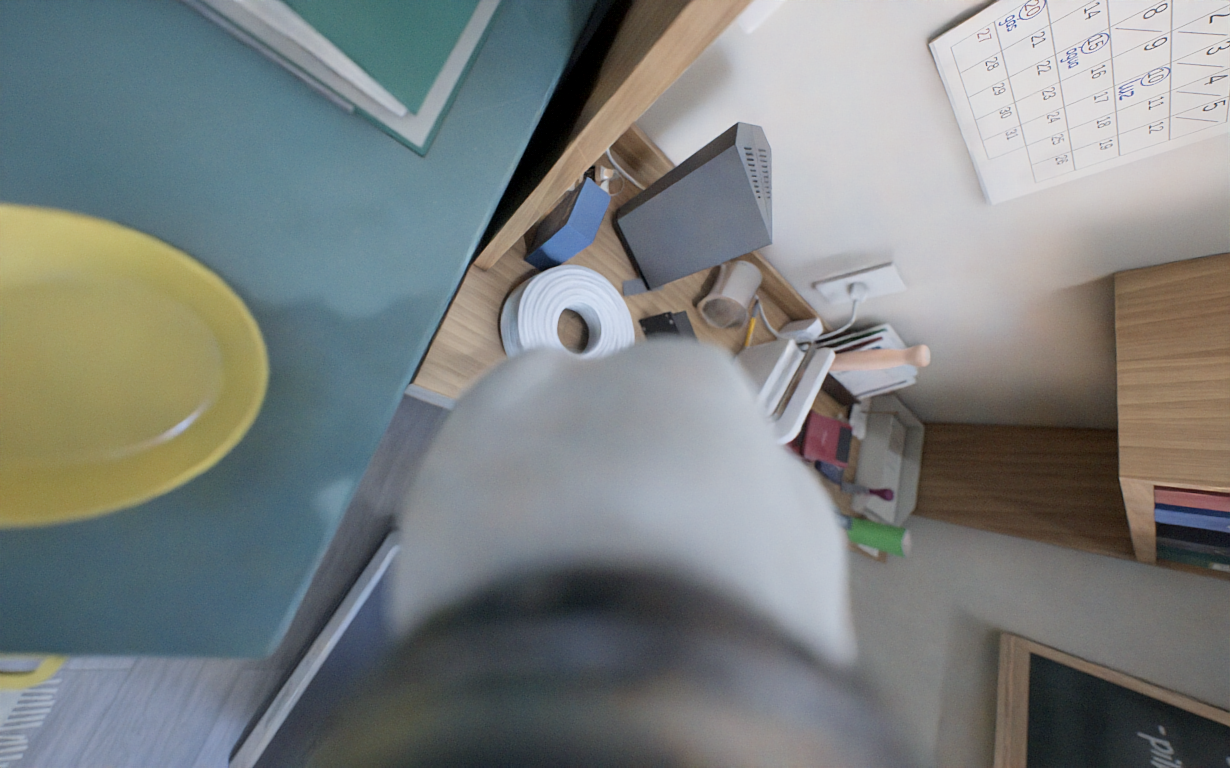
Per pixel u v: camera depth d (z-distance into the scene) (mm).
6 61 107
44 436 107
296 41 142
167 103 125
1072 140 370
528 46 201
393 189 163
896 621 1014
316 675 751
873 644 1031
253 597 134
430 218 171
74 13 115
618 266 547
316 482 145
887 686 976
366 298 156
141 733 783
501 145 191
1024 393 820
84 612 113
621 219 518
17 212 96
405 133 163
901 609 1016
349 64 145
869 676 1011
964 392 895
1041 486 885
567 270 434
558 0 212
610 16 355
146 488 108
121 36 120
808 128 446
